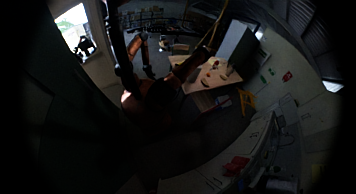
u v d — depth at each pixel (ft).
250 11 6.371
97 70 3.051
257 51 4.257
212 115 5.123
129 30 7.560
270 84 4.111
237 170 1.096
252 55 5.254
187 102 5.328
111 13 0.223
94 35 1.394
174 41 10.311
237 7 7.983
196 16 21.070
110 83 4.575
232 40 4.081
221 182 1.040
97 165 0.611
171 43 10.164
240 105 6.154
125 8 9.919
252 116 5.750
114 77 4.395
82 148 0.473
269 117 2.758
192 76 2.736
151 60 7.110
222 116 5.206
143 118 1.424
